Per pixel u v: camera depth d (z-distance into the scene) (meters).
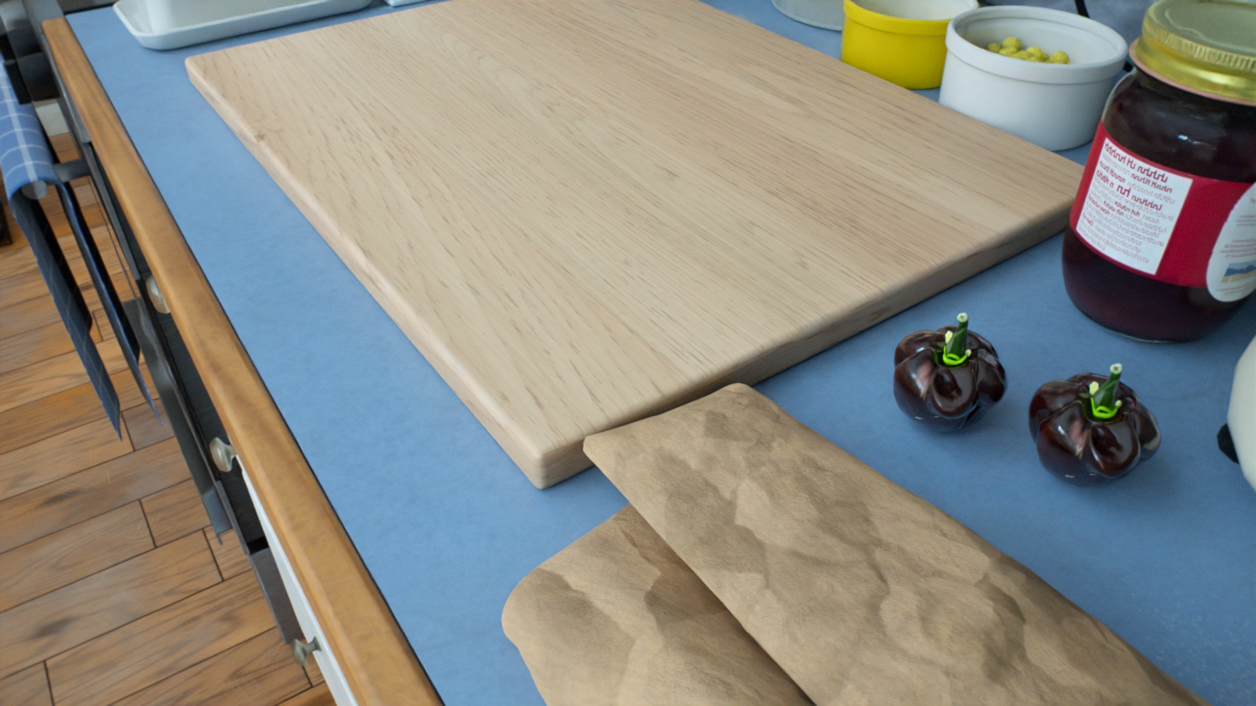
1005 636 0.248
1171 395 0.372
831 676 0.241
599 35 0.637
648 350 0.364
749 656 0.253
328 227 0.443
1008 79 0.521
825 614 0.256
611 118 0.531
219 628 1.355
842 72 0.587
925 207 0.452
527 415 0.334
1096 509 0.324
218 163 0.530
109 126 0.569
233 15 0.690
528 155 0.495
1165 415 0.363
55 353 1.863
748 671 0.243
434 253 0.419
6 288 2.046
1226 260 0.358
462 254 0.418
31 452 1.640
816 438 0.325
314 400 0.369
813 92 0.561
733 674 0.238
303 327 0.407
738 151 0.499
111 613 1.373
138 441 1.664
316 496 0.328
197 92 0.610
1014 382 0.378
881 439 0.352
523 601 0.275
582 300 0.390
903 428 0.357
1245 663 0.275
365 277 0.418
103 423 1.700
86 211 2.313
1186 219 0.352
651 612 0.262
